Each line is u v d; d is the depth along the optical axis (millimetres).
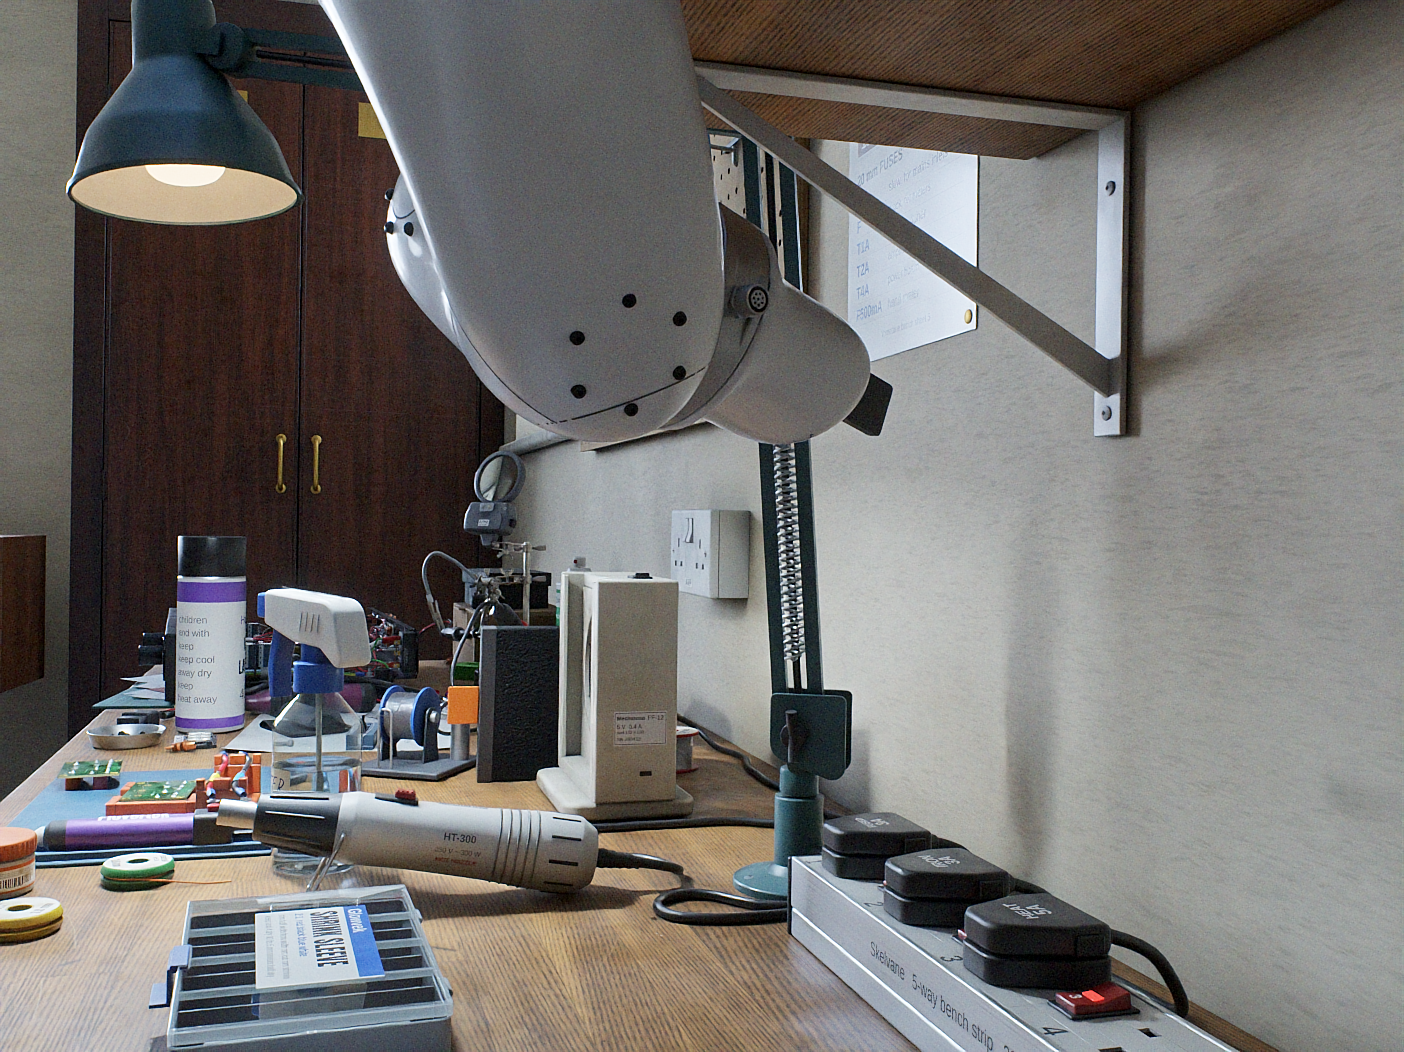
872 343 982
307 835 722
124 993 597
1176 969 626
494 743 1079
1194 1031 464
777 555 791
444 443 2978
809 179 630
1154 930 643
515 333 326
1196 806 614
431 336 2968
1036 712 752
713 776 1124
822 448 1082
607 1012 583
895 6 539
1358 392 521
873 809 972
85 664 2771
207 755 1186
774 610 791
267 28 2865
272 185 947
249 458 2860
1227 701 594
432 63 284
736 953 665
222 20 2839
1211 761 604
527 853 742
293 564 2887
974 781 823
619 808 945
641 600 944
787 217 790
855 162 1018
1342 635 527
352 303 2919
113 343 2783
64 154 2945
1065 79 624
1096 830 693
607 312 327
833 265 1064
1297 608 552
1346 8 530
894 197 947
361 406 2926
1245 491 584
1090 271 705
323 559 2905
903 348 929
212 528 2840
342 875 798
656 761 948
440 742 1270
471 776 1108
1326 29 540
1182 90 631
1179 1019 473
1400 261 501
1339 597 529
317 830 722
